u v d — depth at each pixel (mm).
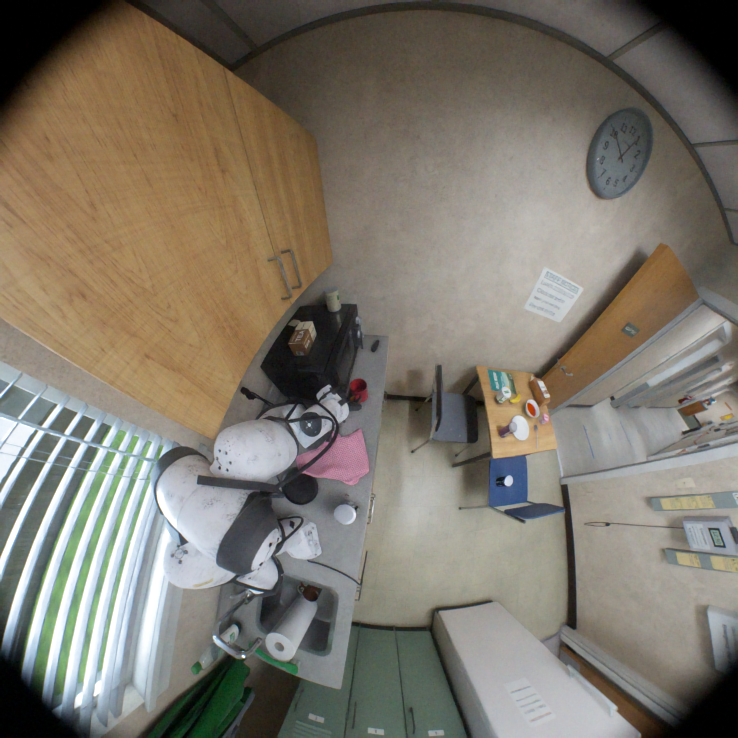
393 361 1341
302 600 310
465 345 1078
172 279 105
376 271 756
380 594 672
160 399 115
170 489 78
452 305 848
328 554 422
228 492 122
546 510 453
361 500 577
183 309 138
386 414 1753
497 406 951
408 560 877
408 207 456
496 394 1005
